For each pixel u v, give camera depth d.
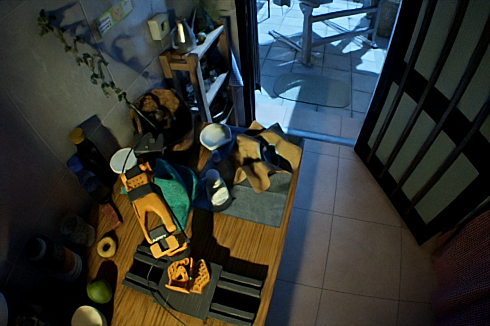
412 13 0.936
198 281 0.609
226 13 1.314
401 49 1.094
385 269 1.319
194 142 0.952
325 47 2.737
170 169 0.738
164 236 0.442
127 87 0.897
